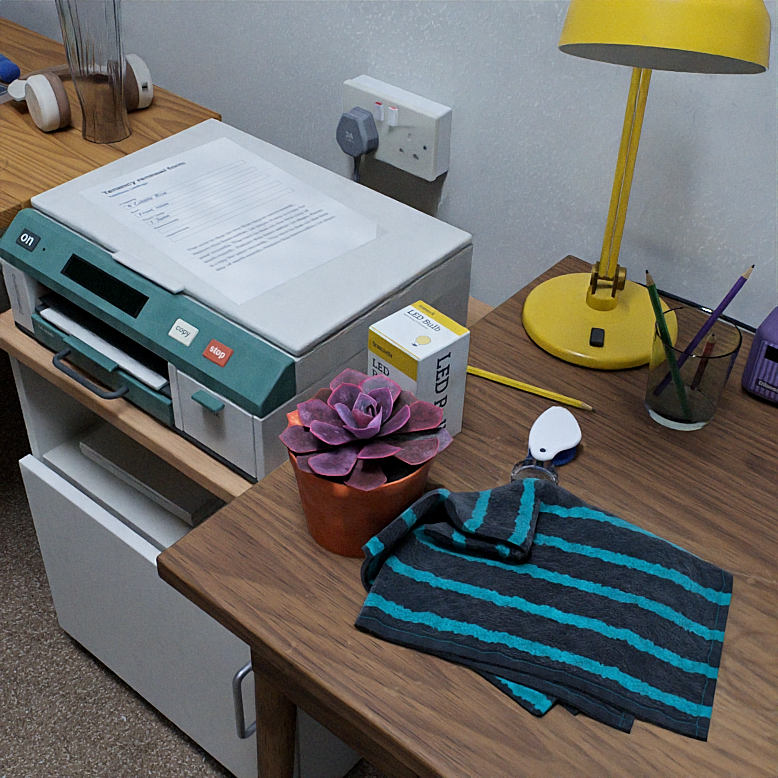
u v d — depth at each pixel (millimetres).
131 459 1440
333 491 835
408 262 1173
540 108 1232
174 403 1152
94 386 1192
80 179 1288
